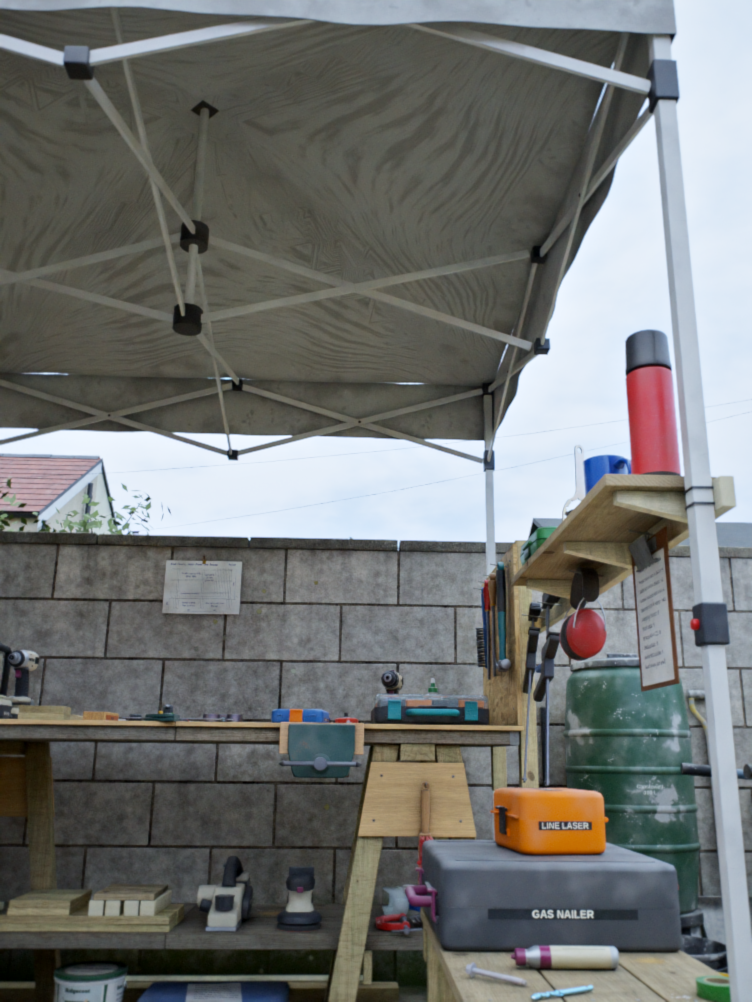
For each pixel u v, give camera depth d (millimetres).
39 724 2372
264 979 2971
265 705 3332
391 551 3517
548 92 1993
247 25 1482
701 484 1284
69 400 3409
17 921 2327
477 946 1469
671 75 1475
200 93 2457
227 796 3237
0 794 2907
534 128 2105
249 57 2099
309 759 2265
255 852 3189
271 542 3499
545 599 2201
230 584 3437
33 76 2246
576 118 2044
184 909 2675
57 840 3172
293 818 3226
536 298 2646
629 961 1417
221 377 3455
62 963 3064
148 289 3071
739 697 3414
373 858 2335
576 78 1936
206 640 3389
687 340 1347
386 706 2436
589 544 1656
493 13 1486
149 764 3256
